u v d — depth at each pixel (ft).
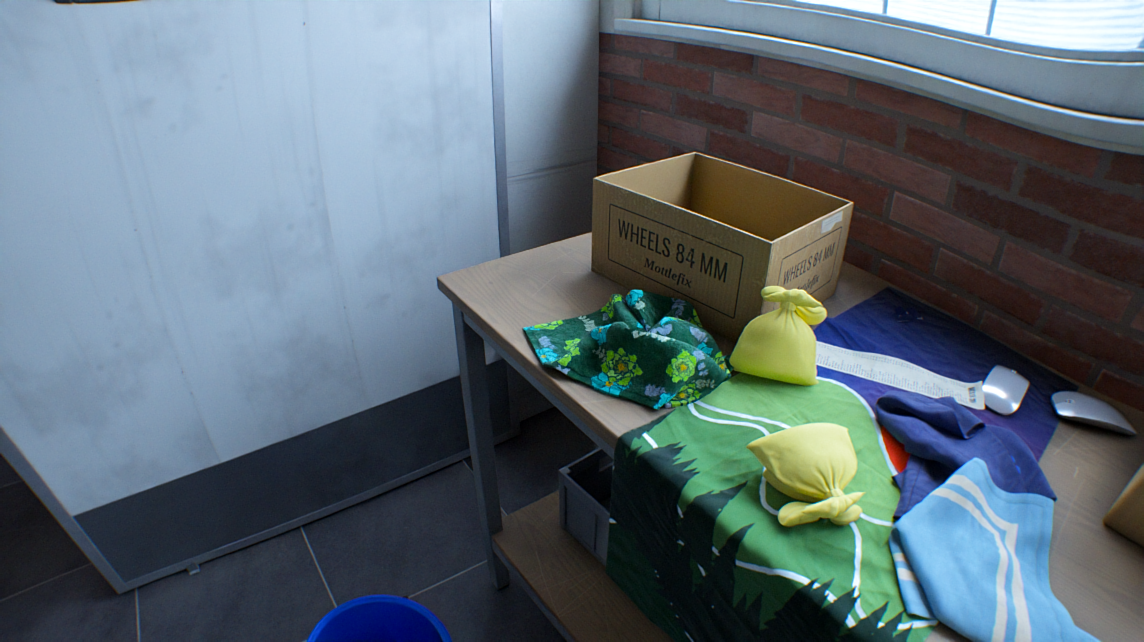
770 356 2.148
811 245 2.427
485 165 4.320
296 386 4.124
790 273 2.378
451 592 4.218
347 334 4.219
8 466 4.873
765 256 2.205
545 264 3.103
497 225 4.612
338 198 3.755
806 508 1.549
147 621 3.608
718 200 3.226
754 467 1.839
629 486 1.971
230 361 3.722
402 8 3.428
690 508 1.725
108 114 2.616
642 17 4.272
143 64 2.626
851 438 1.937
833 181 3.314
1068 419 1.908
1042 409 1.993
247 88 3.076
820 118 3.244
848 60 2.831
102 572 3.586
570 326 2.557
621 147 4.844
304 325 3.977
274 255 3.639
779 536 1.583
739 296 2.370
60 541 4.144
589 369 2.254
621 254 2.825
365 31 3.361
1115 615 1.229
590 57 4.655
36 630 3.486
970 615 1.214
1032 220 2.330
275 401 4.061
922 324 2.594
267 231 3.543
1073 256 2.189
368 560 4.429
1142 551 1.390
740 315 2.398
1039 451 1.778
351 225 3.893
